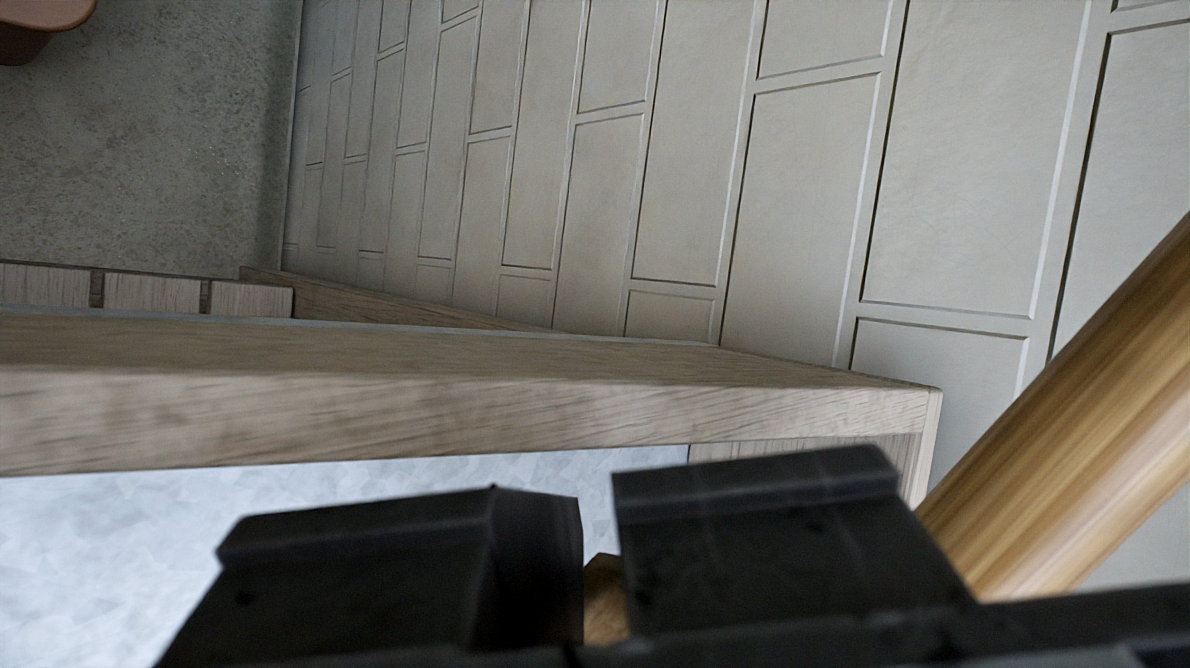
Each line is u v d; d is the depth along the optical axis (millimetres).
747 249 334
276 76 914
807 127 311
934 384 263
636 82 401
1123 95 221
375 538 55
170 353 117
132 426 102
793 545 50
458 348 179
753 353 305
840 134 298
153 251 846
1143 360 100
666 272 376
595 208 426
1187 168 208
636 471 58
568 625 100
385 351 155
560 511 108
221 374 108
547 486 262
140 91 813
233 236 907
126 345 120
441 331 222
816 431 202
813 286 306
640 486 56
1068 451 103
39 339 115
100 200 802
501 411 138
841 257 296
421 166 621
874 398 217
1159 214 213
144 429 103
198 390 106
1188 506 205
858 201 290
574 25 450
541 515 86
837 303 296
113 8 783
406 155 647
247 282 697
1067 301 231
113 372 100
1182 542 205
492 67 530
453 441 133
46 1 468
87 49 772
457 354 166
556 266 455
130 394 101
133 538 166
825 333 300
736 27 345
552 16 470
